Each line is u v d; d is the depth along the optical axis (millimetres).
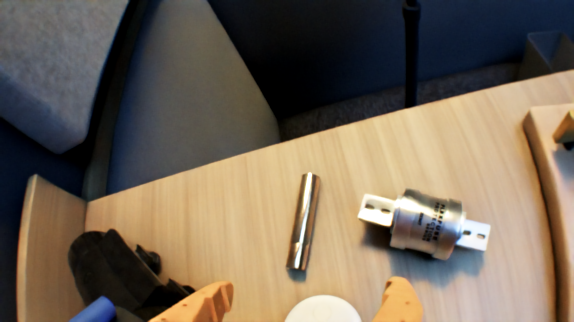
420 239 127
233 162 201
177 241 190
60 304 169
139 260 145
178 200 203
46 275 166
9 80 139
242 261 172
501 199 139
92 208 228
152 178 377
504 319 113
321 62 1063
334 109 1267
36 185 179
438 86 1163
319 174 180
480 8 835
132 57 382
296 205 177
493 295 121
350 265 154
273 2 817
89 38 229
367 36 968
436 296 133
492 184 144
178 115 487
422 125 172
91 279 140
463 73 1149
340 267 155
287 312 153
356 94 1243
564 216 106
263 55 1002
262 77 1095
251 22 873
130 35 380
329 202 171
